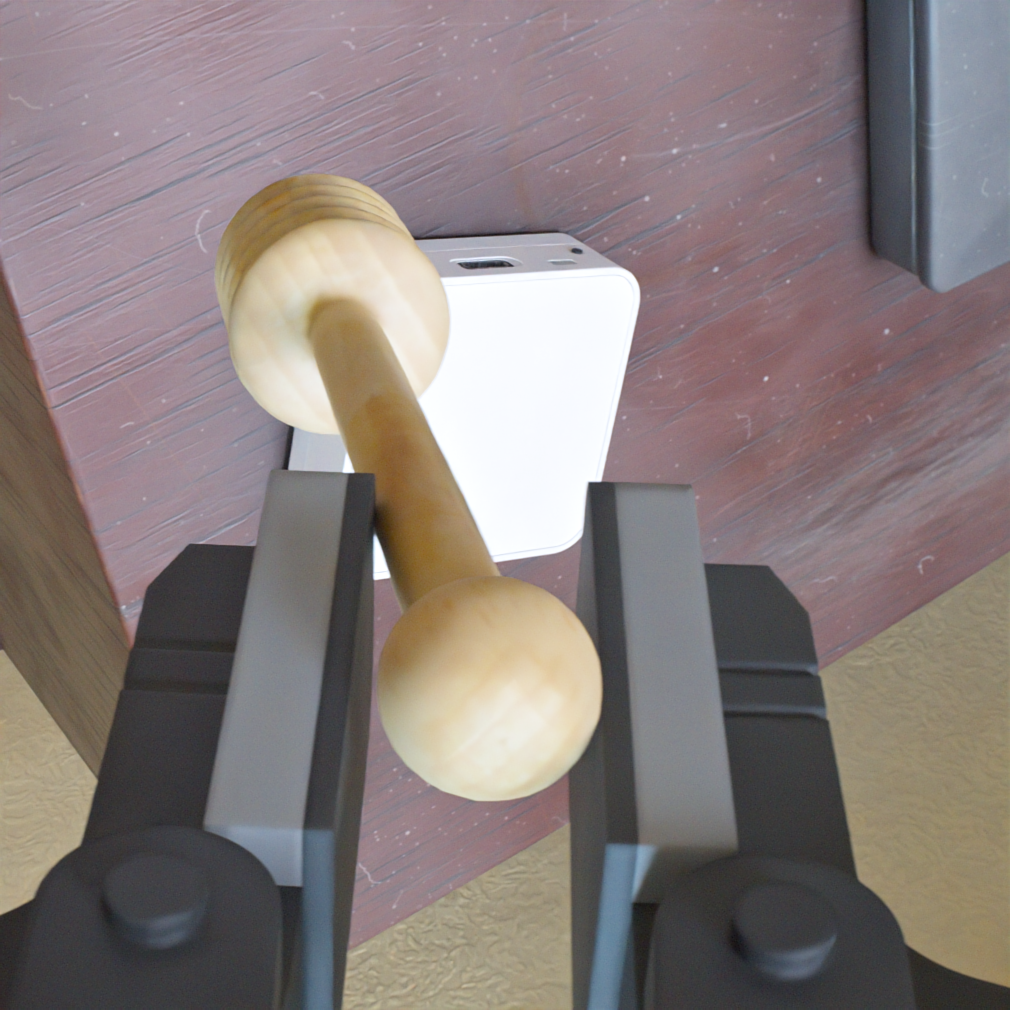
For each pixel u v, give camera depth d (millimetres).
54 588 357
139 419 297
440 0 288
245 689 114
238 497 311
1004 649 493
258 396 190
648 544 124
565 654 107
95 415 293
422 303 187
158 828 103
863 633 393
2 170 270
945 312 364
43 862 521
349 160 293
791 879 97
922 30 310
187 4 272
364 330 175
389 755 349
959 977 97
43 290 281
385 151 295
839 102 330
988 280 366
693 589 120
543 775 108
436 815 361
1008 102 323
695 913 95
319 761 108
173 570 131
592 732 110
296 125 287
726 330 341
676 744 108
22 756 556
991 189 330
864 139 336
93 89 271
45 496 324
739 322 341
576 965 119
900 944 93
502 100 301
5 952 102
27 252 277
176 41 273
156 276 288
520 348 300
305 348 187
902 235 337
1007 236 336
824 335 352
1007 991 96
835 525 375
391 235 186
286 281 186
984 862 443
